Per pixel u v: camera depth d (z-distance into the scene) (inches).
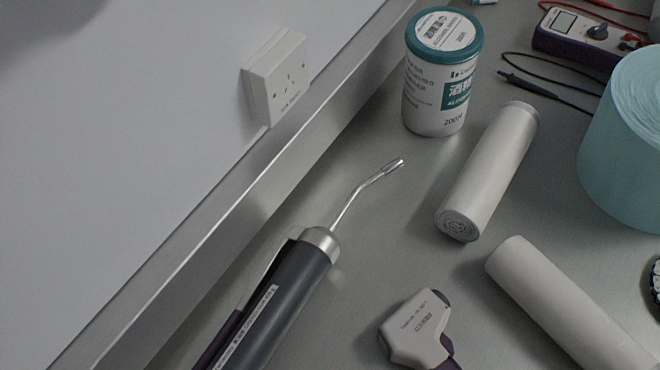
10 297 22.79
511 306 33.07
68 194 23.07
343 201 37.28
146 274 29.00
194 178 29.79
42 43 19.31
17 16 18.19
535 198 37.03
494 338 32.07
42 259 23.36
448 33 35.62
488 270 33.04
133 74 23.28
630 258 34.53
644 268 34.15
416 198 37.26
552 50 43.76
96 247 25.75
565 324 30.17
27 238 22.26
